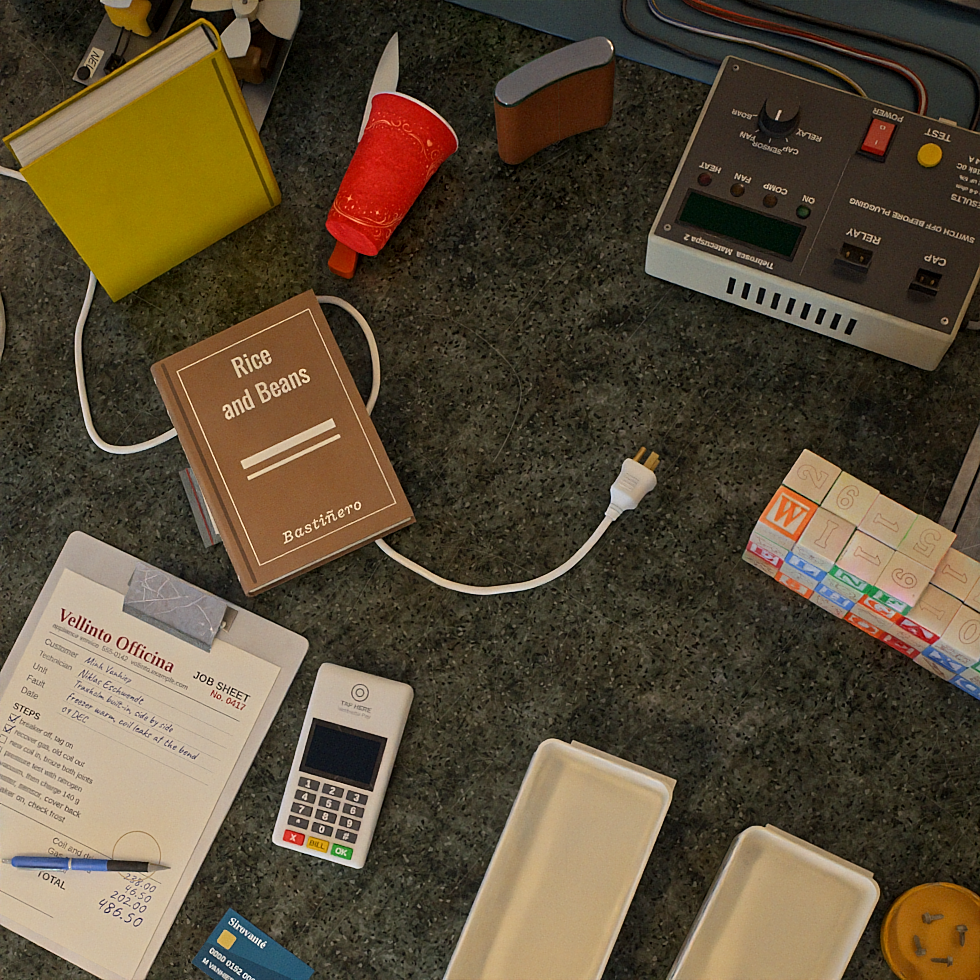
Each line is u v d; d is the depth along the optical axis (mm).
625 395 1276
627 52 1309
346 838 1243
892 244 1182
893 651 1218
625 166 1300
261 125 1350
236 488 1284
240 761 1284
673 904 1220
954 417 1233
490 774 1255
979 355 1236
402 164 1260
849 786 1211
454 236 1316
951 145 1185
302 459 1279
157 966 1278
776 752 1222
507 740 1256
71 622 1320
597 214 1299
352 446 1273
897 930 1189
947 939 1183
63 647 1318
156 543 1323
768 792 1220
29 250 1374
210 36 1119
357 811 1242
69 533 1336
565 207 1304
